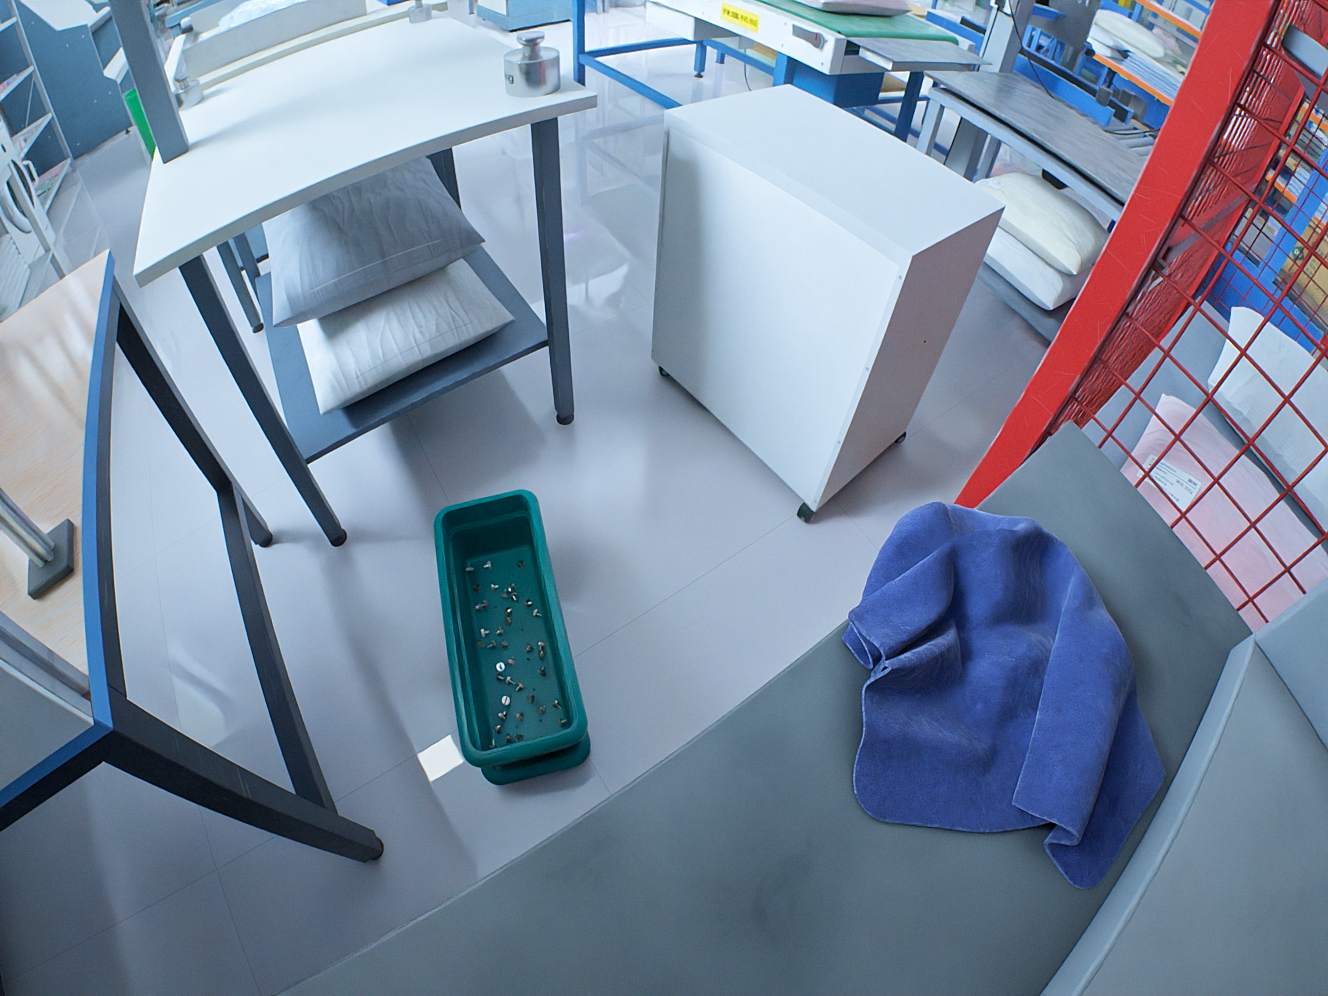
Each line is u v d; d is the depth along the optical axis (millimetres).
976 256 1062
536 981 227
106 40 3226
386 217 1123
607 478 1446
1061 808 249
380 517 1350
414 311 1210
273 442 1011
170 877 860
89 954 724
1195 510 545
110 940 755
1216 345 909
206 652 1127
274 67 1108
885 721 288
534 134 948
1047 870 257
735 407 1427
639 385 1618
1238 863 220
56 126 2430
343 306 1138
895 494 1475
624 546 1350
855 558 1368
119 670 415
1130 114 1842
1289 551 492
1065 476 406
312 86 984
